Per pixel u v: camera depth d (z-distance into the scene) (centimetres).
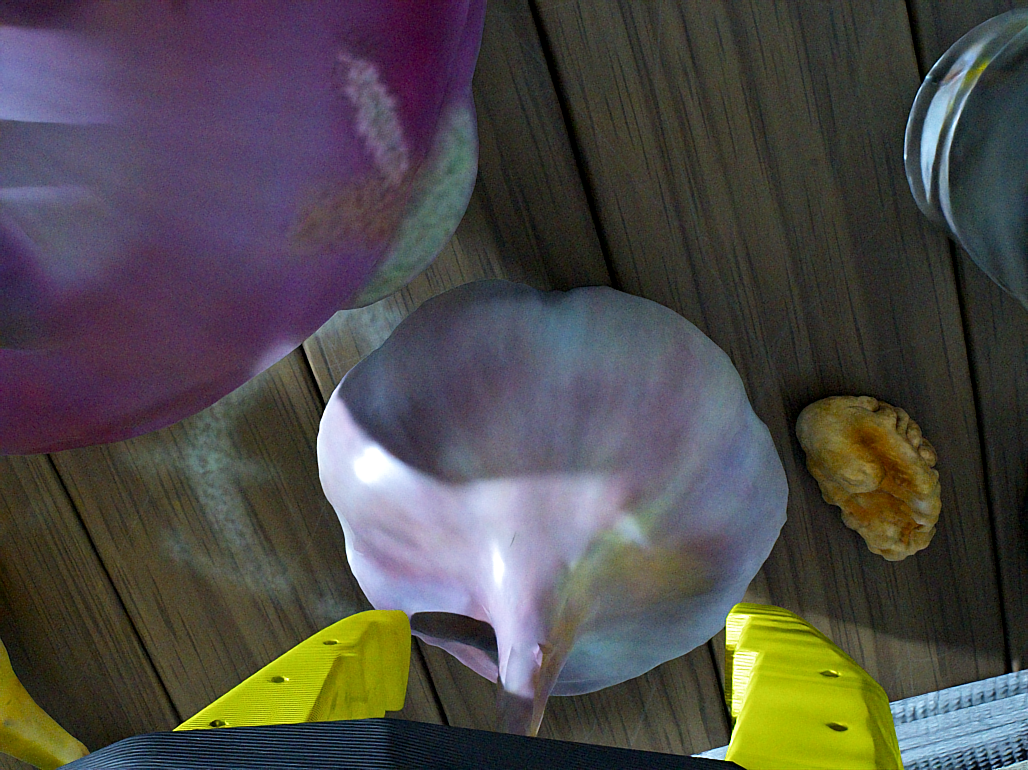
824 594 15.9
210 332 9.2
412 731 6.5
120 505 16.9
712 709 16.9
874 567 15.6
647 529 11.4
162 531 17.0
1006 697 15.9
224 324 9.1
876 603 15.8
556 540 11.5
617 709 17.2
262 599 17.3
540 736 17.6
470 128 9.2
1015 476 14.7
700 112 13.4
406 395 12.3
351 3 7.7
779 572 15.8
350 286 9.8
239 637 17.6
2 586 17.9
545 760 6.3
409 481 12.2
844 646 16.2
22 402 9.6
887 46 12.8
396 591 13.0
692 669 16.7
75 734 19.0
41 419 9.9
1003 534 15.1
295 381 15.7
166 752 6.5
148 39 7.4
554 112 13.7
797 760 8.0
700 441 11.4
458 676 17.3
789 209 13.7
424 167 9.3
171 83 7.6
